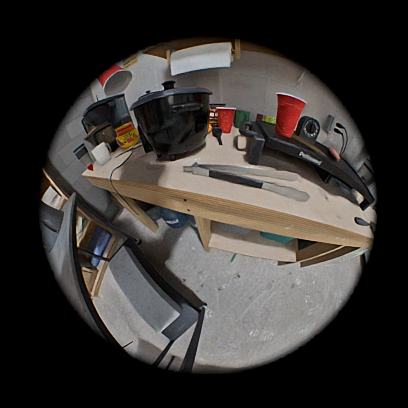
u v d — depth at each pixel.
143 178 0.208
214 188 0.176
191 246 0.988
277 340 0.301
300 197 0.145
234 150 0.264
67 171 0.402
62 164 0.319
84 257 0.596
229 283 0.764
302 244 0.611
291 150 0.146
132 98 0.398
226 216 0.226
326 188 0.175
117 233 1.060
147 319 0.354
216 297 0.693
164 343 0.363
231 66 0.211
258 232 0.736
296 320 0.388
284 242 0.647
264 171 0.182
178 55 0.123
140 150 0.326
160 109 0.121
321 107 0.179
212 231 0.782
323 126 0.252
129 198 0.650
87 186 0.702
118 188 0.298
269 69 0.164
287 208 0.146
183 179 0.194
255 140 0.170
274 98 0.291
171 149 0.202
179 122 0.151
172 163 0.234
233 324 0.518
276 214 0.151
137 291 0.471
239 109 0.414
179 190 0.179
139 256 0.716
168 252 0.951
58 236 0.129
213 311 0.613
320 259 0.507
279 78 0.184
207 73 0.268
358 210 0.117
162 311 0.409
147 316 0.369
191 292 0.725
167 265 0.872
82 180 0.619
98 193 0.878
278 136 0.178
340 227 0.107
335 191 0.169
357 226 0.092
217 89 0.344
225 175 0.174
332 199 0.152
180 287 0.751
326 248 0.321
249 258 0.886
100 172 0.277
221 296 0.696
